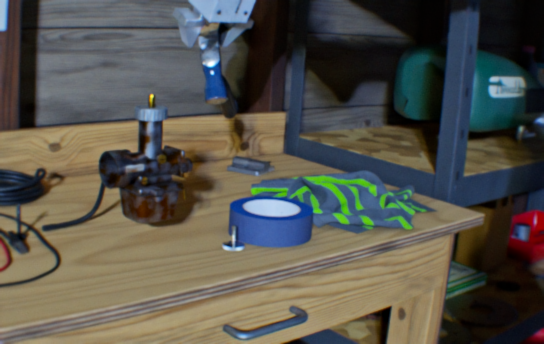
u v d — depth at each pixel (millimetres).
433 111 1619
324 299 971
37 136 1172
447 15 1886
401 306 1244
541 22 2268
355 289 1011
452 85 1212
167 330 802
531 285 1824
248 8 917
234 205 988
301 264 893
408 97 1550
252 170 1337
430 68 1517
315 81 1734
